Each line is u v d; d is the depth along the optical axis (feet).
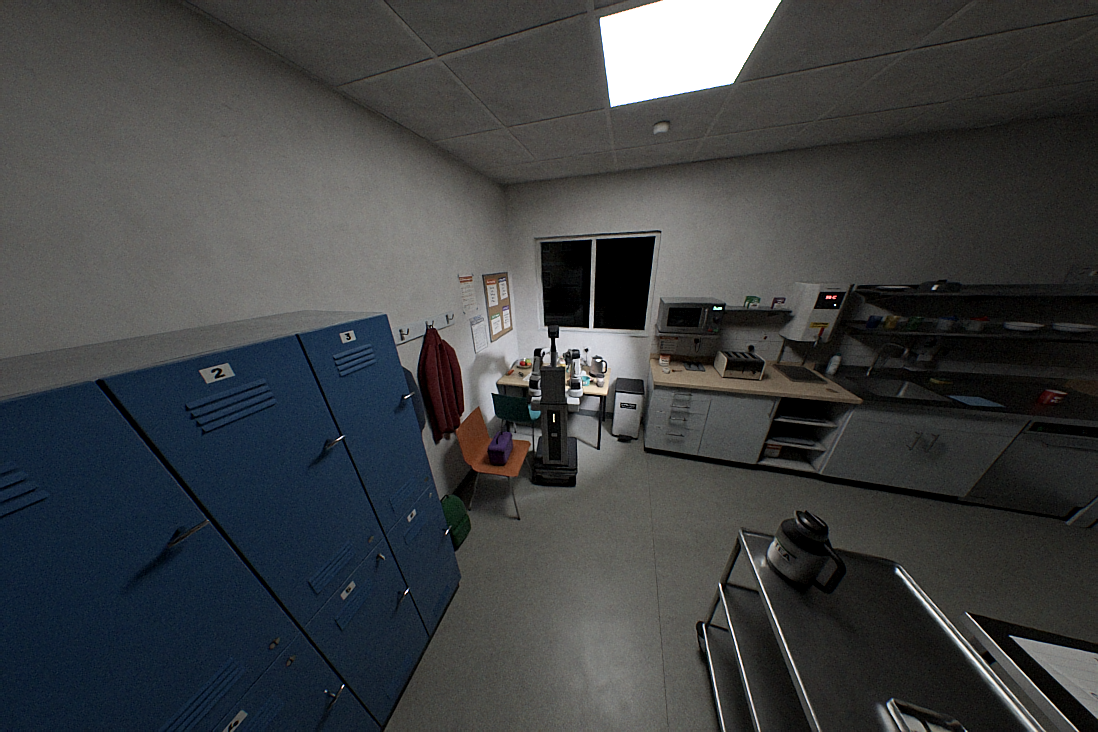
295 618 2.493
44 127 1.937
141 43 2.279
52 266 2.005
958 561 5.631
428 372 5.602
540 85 3.789
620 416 9.421
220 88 2.724
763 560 3.065
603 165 7.124
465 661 4.449
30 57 1.874
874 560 3.015
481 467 6.668
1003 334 6.110
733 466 8.353
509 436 6.968
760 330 8.195
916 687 2.143
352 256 4.156
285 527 2.354
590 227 8.435
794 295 7.463
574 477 7.687
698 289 8.250
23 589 1.310
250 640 2.184
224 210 2.821
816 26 2.952
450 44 3.029
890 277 6.881
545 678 4.240
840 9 2.754
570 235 8.753
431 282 5.866
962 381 7.121
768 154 6.634
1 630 1.270
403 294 5.162
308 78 3.425
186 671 1.856
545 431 7.069
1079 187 5.510
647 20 2.798
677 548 6.062
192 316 2.672
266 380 2.143
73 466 1.406
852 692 2.129
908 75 3.840
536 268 9.597
